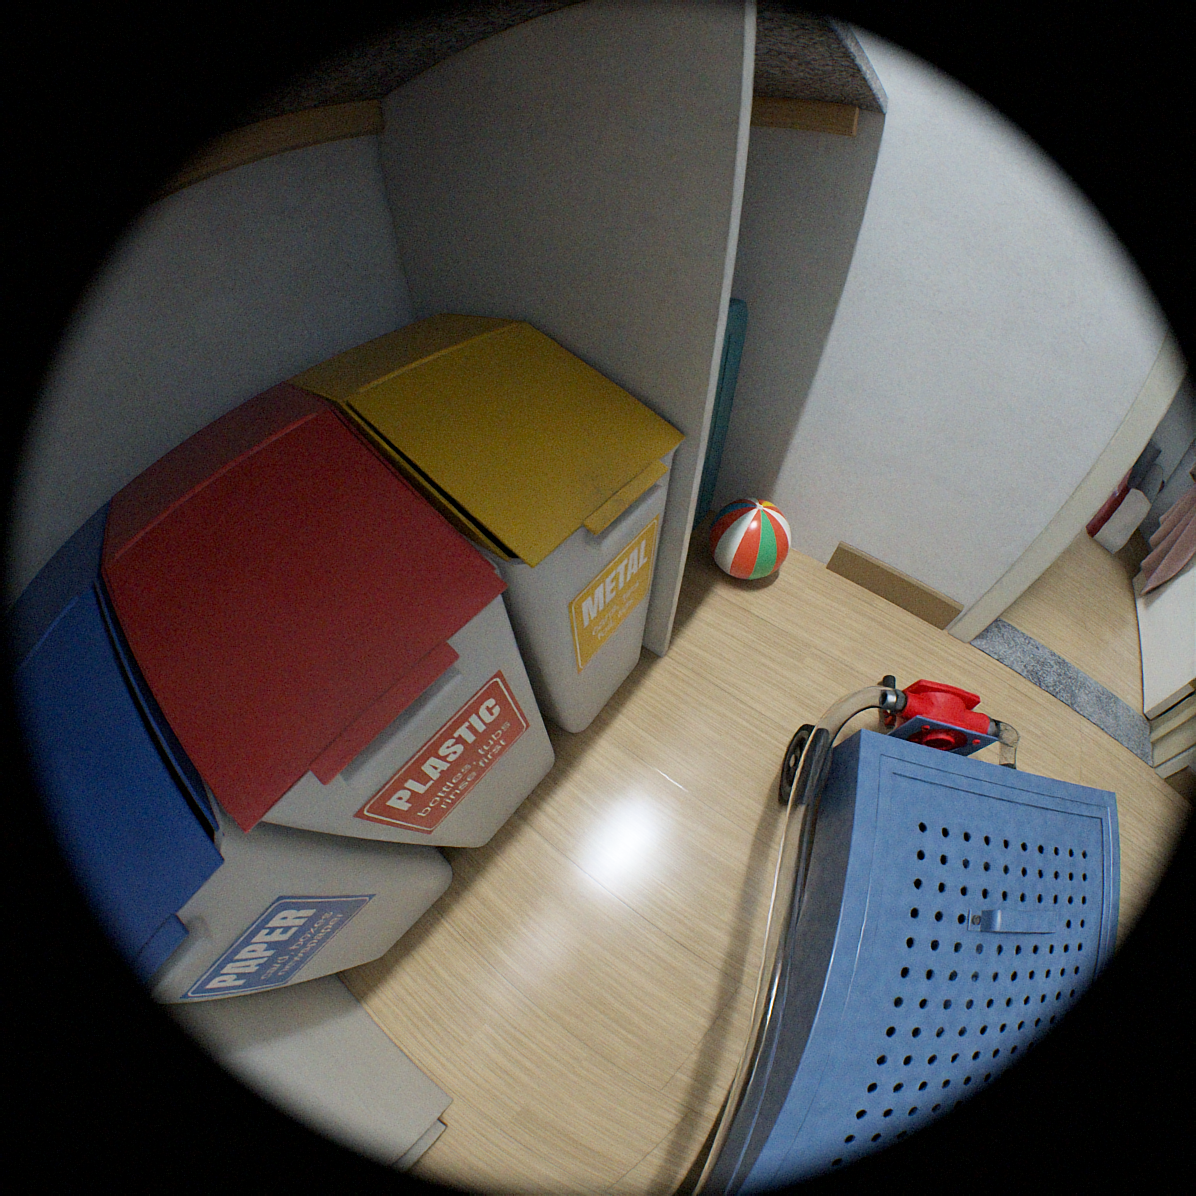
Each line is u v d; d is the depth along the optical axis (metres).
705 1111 0.292
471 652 0.269
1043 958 0.237
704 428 0.372
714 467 0.806
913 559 0.725
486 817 0.471
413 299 0.490
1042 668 0.677
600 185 0.252
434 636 0.233
